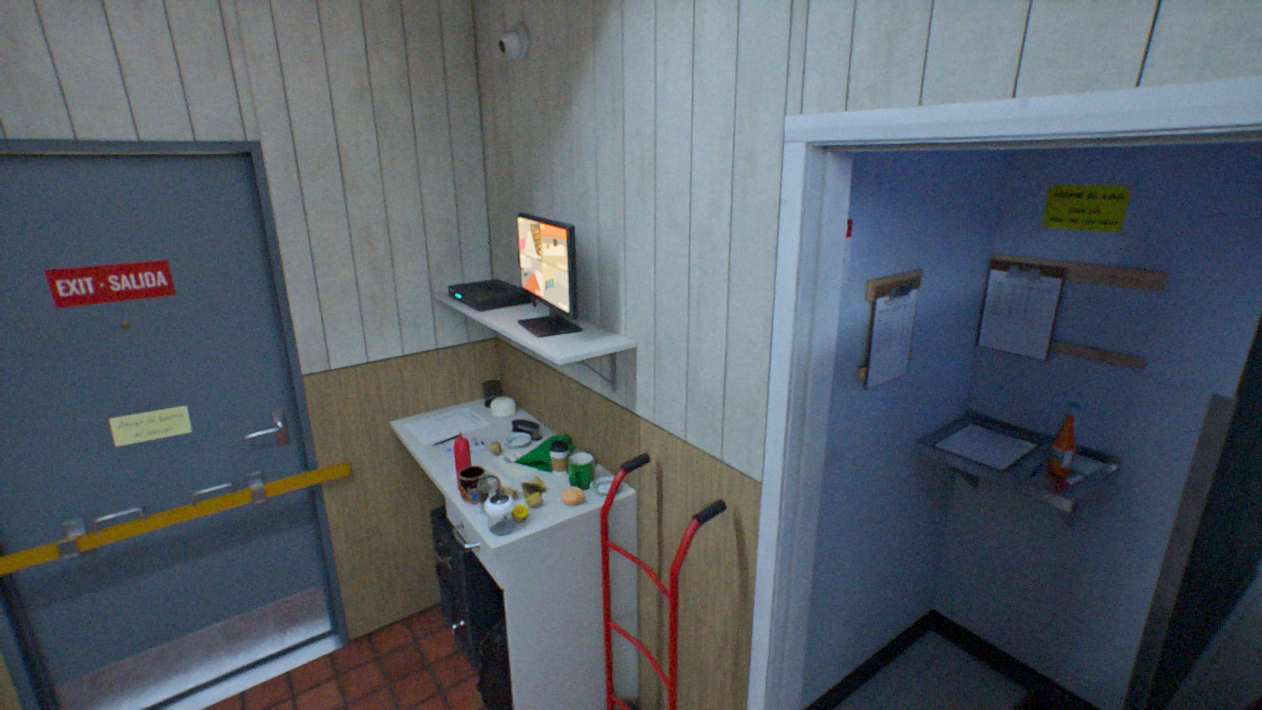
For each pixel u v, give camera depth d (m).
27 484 1.947
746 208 1.343
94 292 1.924
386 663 2.491
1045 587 2.205
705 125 1.399
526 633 1.806
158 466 2.132
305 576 2.522
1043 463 1.972
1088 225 1.903
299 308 2.188
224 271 2.107
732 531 1.582
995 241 2.131
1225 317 1.696
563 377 2.214
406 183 2.299
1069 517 2.048
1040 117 0.846
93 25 1.723
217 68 1.895
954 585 2.494
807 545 1.512
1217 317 1.709
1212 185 1.671
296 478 2.282
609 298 1.867
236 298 2.147
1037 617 2.248
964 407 2.313
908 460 2.150
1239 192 1.634
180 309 2.061
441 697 2.330
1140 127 0.766
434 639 2.610
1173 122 0.741
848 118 1.084
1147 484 1.904
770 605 1.495
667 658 1.968
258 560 2.400
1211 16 0.712
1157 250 1.783
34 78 1.683
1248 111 0.692
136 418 2.063
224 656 2.412
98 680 2.188
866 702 2.276
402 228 2.329
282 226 2.096
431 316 2.478
